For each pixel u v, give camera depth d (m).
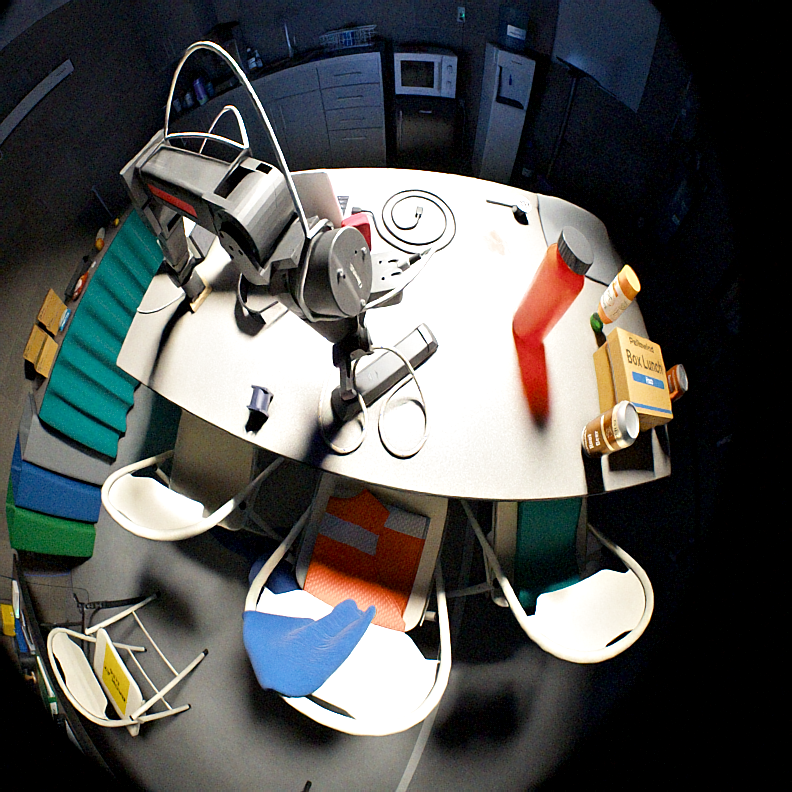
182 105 1.838
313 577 0.478
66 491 0.809
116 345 1.294
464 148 1.868
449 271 0.503
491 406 0.363
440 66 1.115
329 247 0.177
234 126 1.715
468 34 1.119
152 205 0.275
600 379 0.295
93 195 1.260
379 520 0.545
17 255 0.645
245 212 0.179
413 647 0.288
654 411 0.158
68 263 1.130
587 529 0.350
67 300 1.090
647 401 0.174
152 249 1.551
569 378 0.333
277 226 0.207
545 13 0.666
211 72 1.767
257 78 1.371
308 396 0.446
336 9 1.266
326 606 0.379
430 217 0.589
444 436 0.364
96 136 1.132
